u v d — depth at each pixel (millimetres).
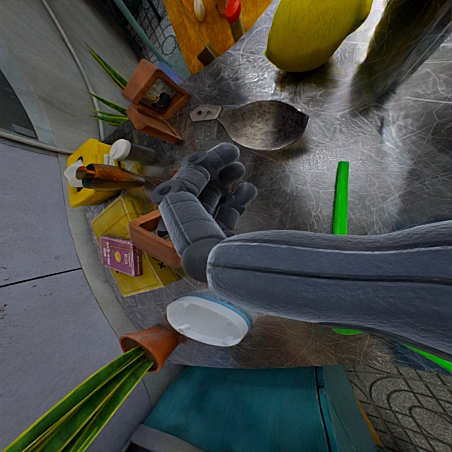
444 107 172
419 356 198
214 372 489
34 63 559
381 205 207
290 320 261
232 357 304
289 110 211
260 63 239
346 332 178
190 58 545
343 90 203
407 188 191
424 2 134
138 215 322
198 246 63
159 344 294
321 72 210
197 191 98
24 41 574
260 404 341
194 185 96
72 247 457
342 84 203
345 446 294
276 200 256
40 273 357
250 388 387
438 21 129
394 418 832
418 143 180
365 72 193
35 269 352
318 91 215
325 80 209
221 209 131
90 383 206
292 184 247
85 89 683
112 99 811
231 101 264
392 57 157
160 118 293
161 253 239
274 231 54
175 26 557
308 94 221
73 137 557
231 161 106
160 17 1142
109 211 322
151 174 329
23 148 422
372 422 870
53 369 319
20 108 1184
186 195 85
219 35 498
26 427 292
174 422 361
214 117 213
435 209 180
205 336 298
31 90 512
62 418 179
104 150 326
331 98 210
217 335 291
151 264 293
